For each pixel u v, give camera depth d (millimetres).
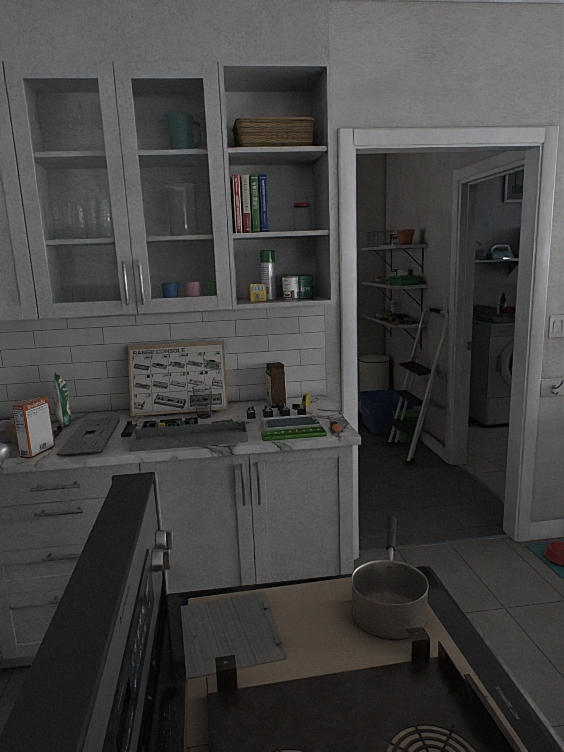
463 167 3540
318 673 877
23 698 510
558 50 2434
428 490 3652
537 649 2167
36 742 463
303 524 2135
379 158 5066
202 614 1033
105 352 2467
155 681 883
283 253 2459
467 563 2782
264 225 2227
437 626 976
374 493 3640
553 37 2418
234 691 845
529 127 2478
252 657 916
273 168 2372
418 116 2418
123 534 813
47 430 2017
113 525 842
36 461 1906
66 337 2431
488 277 5459
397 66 2361
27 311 2074
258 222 2223
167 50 1959
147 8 1922
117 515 875
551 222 2590
